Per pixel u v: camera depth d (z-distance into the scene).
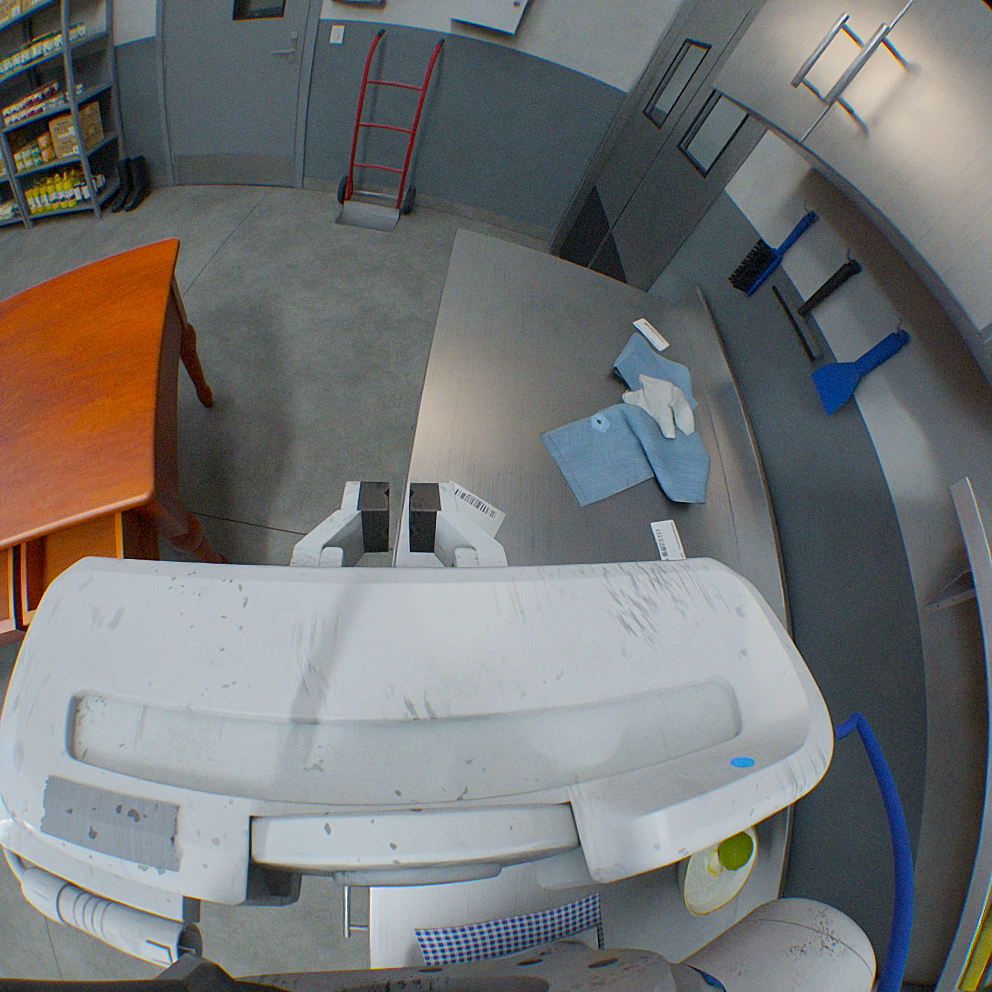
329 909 0.916
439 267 2.175
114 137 1.309
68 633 0.060
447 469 0.650
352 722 0.067
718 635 0.091
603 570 0.104
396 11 1.135
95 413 0.611
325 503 1.479
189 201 1.896
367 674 0.073
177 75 1.157
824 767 0.056
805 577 0.635
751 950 0.090
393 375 1.784
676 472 0.758
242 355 1.599
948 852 0.190
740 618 0.095
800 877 0.411
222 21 0.928
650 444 0.755
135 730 0.053
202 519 1.306
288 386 1.611
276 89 1.481
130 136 1.421
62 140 0.974
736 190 0.850
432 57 1.320
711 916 0.458
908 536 0.435
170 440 0.865
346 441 1.598
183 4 0.702
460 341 0.764
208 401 1.420
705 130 1.702
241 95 1.454
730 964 0.087
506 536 0.636
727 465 0.848
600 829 0.054
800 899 0.109
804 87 0.280
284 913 0.859
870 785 0.377
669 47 1.146
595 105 1.664
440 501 0.131
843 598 0.543
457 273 0.848
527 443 0.715
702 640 0.089
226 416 1.476
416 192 2.310
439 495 0.133
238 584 0.082
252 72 1.326
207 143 1.704
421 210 2.394
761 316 0.801
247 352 1.611
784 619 0.629
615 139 1.752
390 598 0.088
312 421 1.585
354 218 2.172
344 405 1.656
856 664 0.485
